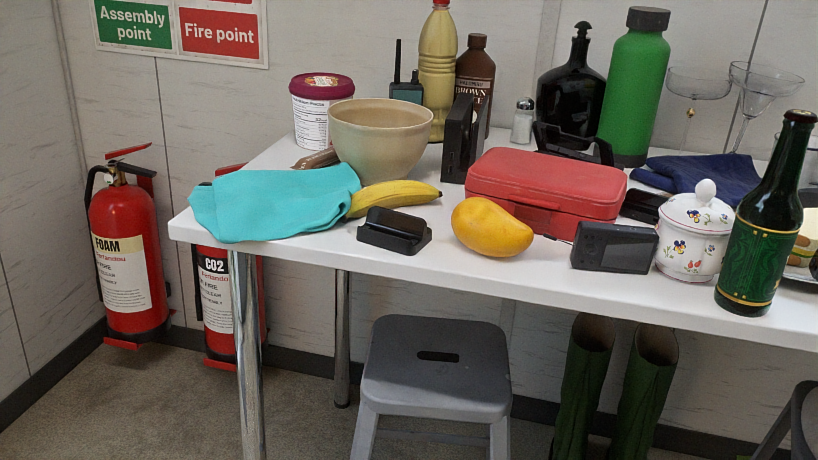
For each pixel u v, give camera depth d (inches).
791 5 44.03
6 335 57.99
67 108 60.95
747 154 48.71
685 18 45.91
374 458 58.55
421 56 45.32
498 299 59.14
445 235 34.57
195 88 57.62
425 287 60.49
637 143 44.39
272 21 53.33
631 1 46.29
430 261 31.98
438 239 34.12
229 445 59.02
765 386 56.32
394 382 40.36
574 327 54.38
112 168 57.94
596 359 51.35
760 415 57.62
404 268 31.74
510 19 48.77
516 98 51.13
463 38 50.19
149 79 58.36
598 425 61.99
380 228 33.65
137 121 60.52
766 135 47.83
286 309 65.58
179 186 62.45
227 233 32.70
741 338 29.01
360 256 32.12
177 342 70.87
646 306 29.49
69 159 62.23
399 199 36.73
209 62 56.10
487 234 31.49
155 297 63.03
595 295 29.97
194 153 60.48
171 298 68.72
